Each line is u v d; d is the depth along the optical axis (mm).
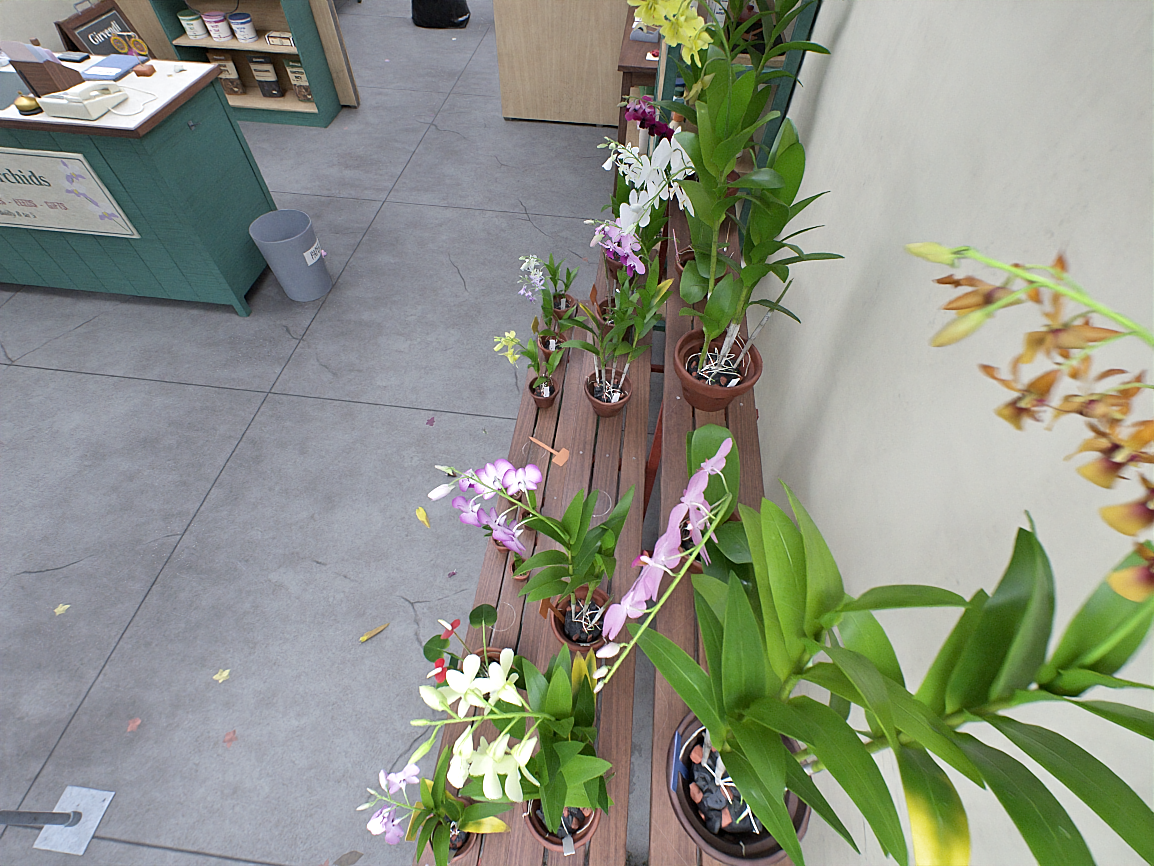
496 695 624
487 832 1020
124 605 1821
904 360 799
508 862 894
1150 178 449
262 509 2045
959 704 401
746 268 926
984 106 676
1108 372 243
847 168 1090
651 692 1694
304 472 2146
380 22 5102
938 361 715
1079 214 516
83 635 1761
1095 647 312
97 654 1728
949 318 701
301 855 1439
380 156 3623
